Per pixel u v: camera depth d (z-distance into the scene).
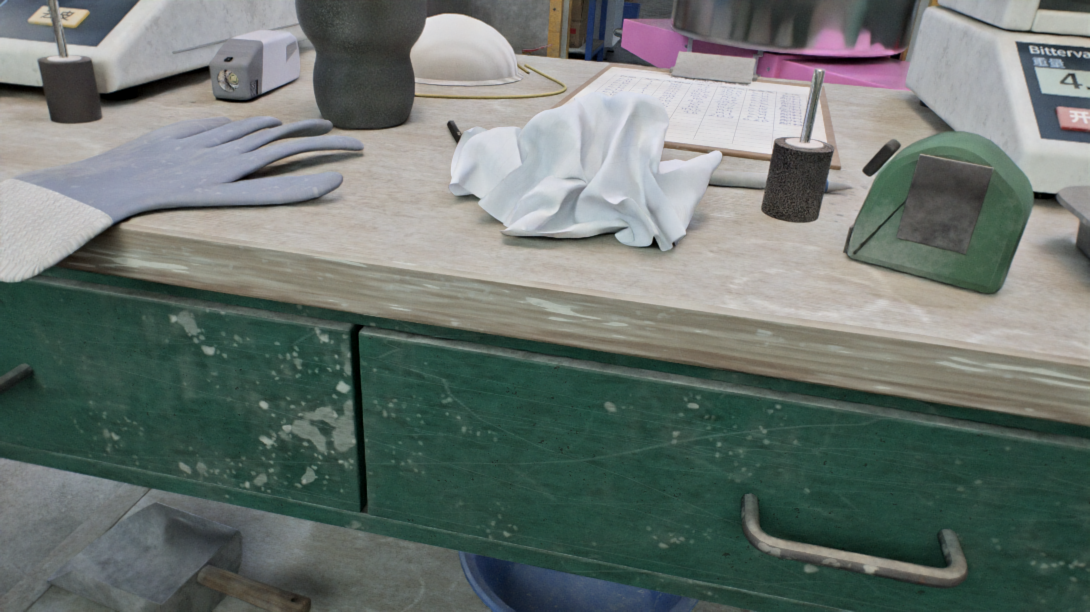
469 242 0.381
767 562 0.420
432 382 0.416
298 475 0.466
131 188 0.396
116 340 0.451
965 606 0.405
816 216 0.436
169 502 1.097
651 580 0.447
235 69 0.596
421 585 0.988
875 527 0.396
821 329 0.324
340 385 0.430
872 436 0.374
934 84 0.670
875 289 0.357
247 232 0.377
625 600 0.980
